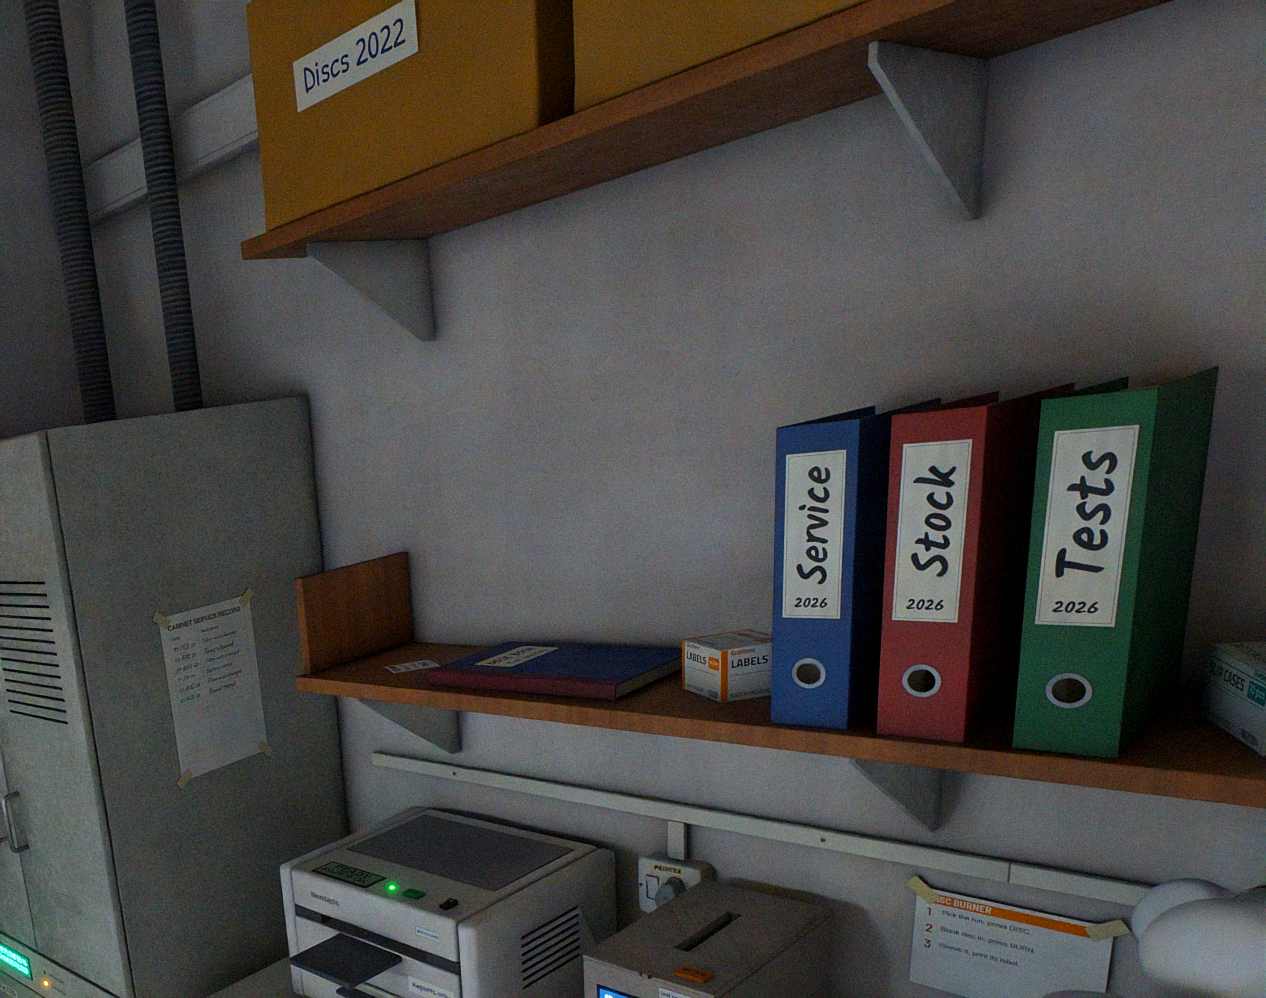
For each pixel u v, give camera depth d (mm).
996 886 1303
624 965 1353
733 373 1386
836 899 1460
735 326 1369
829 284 1274
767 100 1130
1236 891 1127
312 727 2110
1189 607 1097
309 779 2126
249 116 1856
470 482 1751
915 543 1046
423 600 1896
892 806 1372
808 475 1105
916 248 1198
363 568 1832
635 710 1327
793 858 1492
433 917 1549
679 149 1308
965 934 1336
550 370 1587
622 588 1588
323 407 1962
